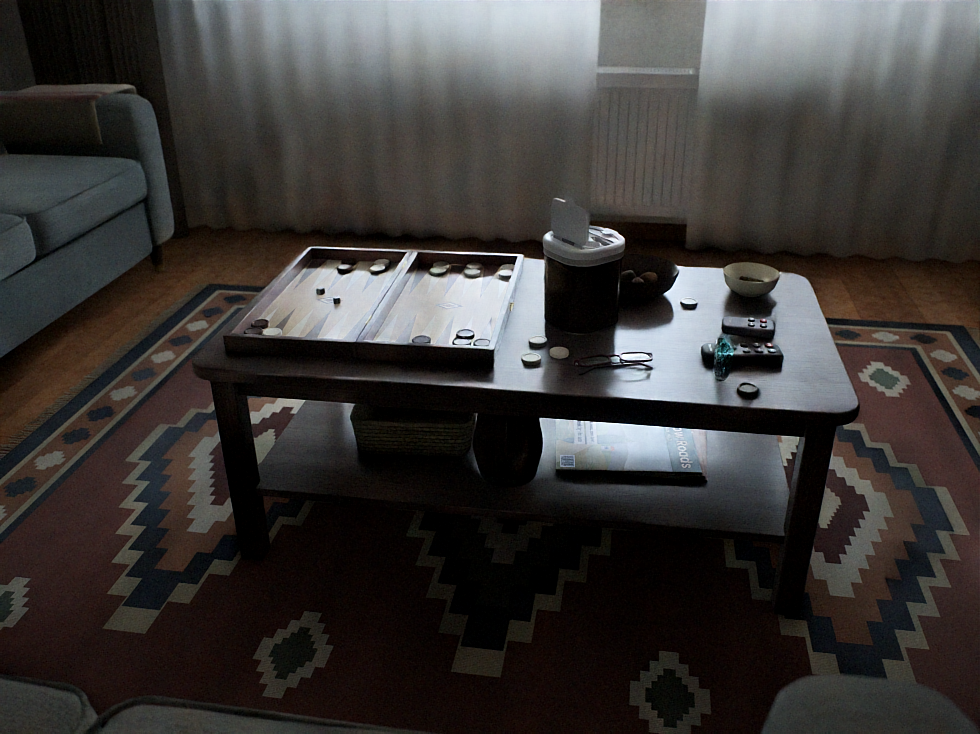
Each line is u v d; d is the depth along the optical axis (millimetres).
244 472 1603
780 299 1718
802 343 1543
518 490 1627
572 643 1498
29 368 2445
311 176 3305
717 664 1452
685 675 1432
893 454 2007
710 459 1712
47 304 2427
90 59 3077
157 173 2916
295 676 1438
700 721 1350
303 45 3056
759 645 1489
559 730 1338
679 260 3150
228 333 1525
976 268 3058
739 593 1604
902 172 2933
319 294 1741
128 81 3093
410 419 1843
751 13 2952
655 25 3018
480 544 1737
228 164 3297
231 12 3071
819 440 1385
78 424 2162
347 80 3078
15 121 2795
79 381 2373
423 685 1419
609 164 3124
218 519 1816
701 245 3158
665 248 3264
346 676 1438
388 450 1729
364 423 1695
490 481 1640
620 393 1389
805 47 2812
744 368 1461
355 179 3240
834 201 3037
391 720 1358
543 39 2913
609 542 1738
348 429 1825
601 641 1502
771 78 2889
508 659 1468
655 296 1703
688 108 2993
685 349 1526
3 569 1679
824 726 616
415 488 1635
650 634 1515
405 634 1521
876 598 1587
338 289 1766
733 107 2943
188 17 3082
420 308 1677
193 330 2648
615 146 3088
